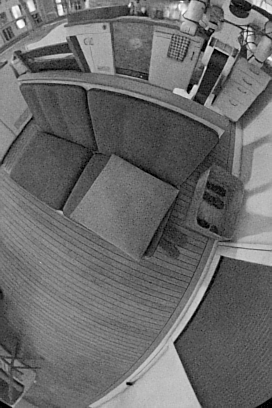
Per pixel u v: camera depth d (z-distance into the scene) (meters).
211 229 1.066
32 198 1.182
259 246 0.608
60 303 0.938
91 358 0.757
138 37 0.933
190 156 0.530
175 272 1.044
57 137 0.896
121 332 0.882
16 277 0.967
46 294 0.952
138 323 0.913
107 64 1.397
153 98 0.418
